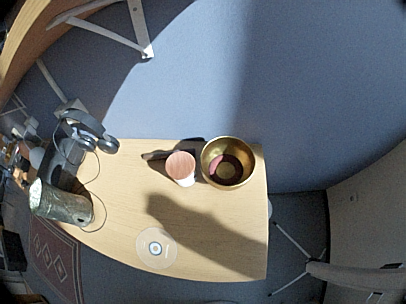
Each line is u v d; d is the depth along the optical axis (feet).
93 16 0.359
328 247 2.587
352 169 2.031
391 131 0.819
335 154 1.554
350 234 1.964
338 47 0.449
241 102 1.016
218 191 1.240
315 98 0.853
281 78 0.778
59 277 1.607
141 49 0.579
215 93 0.962
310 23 0.403
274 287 2.326
